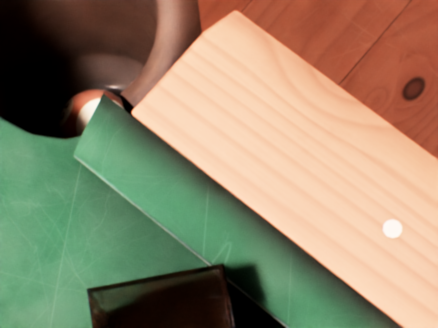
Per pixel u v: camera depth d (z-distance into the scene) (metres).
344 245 0.706
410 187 0.715
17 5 0.851
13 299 0.749
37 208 0.766
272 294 0.705
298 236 0.708
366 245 0.705
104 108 0.739
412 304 0.694
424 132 1.581
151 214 0.724
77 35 0.934
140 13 0.861
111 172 0.731
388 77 1.606
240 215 0.716
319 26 1.631
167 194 0.723
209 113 0.733
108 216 0.763
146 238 0.759
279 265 0.707
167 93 0.737
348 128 0.731
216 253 0.714
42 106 0.973
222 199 0.719
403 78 1.605
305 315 0.700
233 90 0.737
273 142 0.726
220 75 0.740
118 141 0.733
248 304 0.744
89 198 0.767
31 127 0.965
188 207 0.720
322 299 0.701
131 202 0.730
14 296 0.749
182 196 0.722
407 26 1.627
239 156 0.724
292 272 0.706
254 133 0.728
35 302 0.748
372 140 0.731
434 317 0.692
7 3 0.834
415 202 0.713
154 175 0.726
